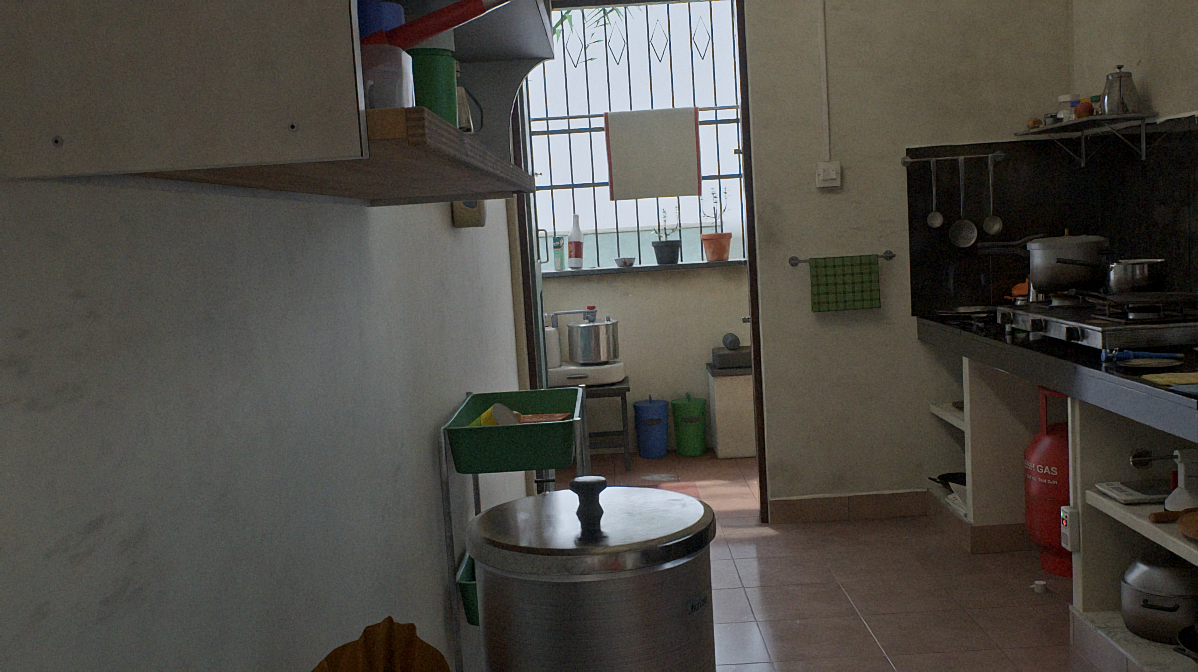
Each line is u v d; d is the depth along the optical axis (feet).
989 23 13.573
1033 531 11.690
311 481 4.403
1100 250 10.932
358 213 5.532
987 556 12.386
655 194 17.385
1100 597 9.574
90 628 2.534
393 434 6.057
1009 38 13.590
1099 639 9.188
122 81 2.167
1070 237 11.008
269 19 2.155
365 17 2.822
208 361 3.368
